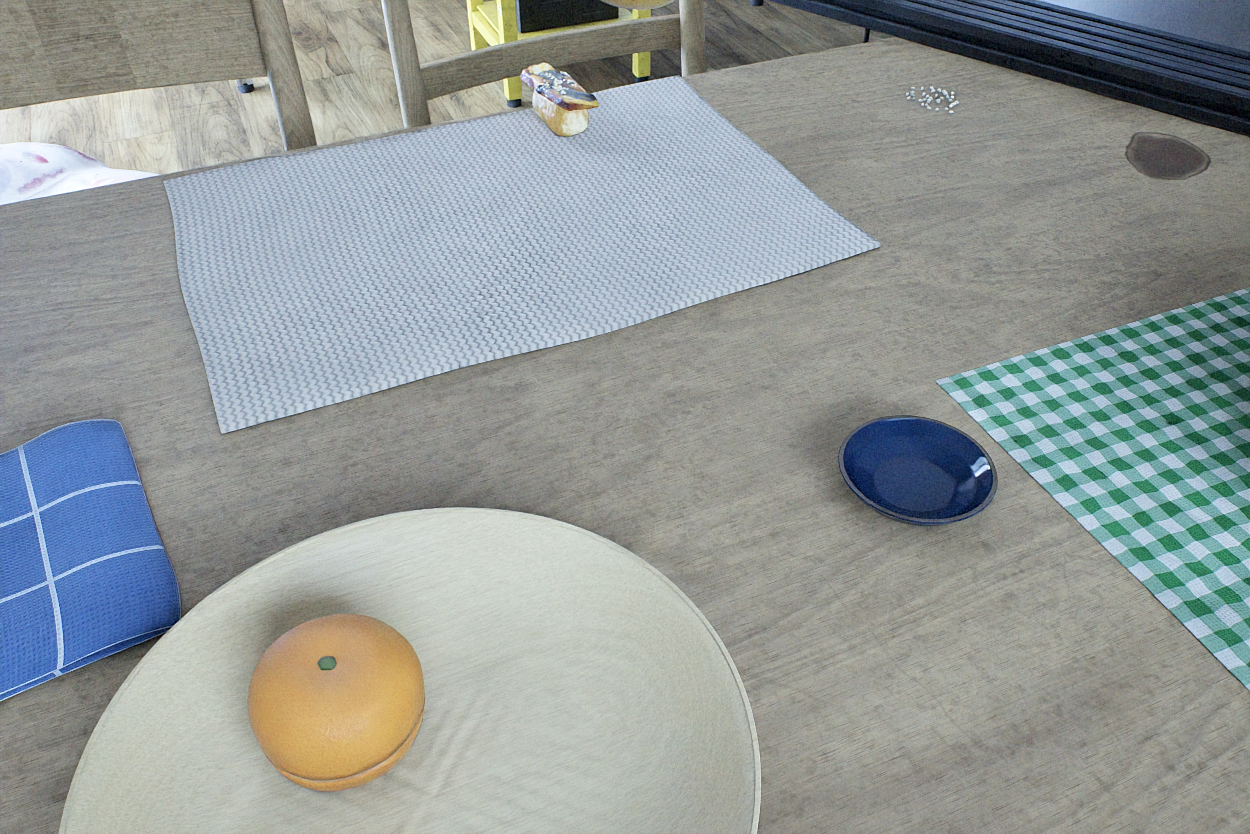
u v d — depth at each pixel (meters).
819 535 0.490
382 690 0.373
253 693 0.376
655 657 0.420
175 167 2.260
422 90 1.178
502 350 0.596
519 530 0.454
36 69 0.878
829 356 0.595
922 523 0.475
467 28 2.860
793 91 0.868
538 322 0.617
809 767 0.400
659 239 0.688
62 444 0.519
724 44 2.757
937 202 0.726
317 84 2.586
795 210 0.713
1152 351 0.594
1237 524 0.492
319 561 0.444
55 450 0.517
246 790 0.390
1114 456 0.528
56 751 0.408
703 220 0.707
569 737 0.407
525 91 2.543
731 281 0.648
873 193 0.736
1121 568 0.473
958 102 0.844
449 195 0.736
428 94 1.207
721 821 0.358
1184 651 0.439
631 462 0.529
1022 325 0.615
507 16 2.330
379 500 0.511
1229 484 0.512
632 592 0.433
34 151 1.931
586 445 0.539
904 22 0.946
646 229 0.698
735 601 0.461
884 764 0.400
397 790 0.391
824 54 0.926
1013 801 0.388
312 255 0.678
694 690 0.402
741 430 0.547
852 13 0.971
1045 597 0.461
